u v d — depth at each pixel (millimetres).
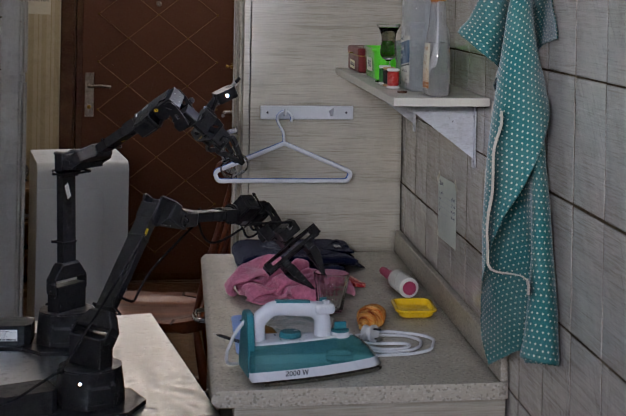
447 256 3071
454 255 2994
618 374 1879
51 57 7092
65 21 7088
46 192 5415
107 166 5505
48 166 5432
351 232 3694
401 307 3034
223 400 2395
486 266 2231
